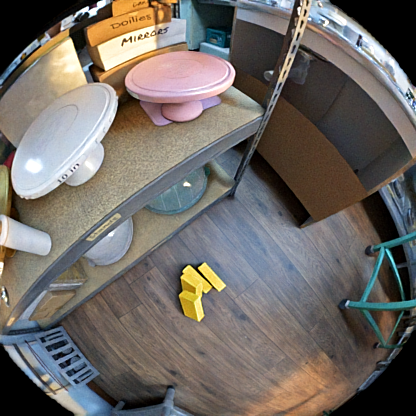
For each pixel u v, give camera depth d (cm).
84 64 161.9
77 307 66.9
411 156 19.1
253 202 94.8
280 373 62.4
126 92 38.7
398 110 15.5
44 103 25.4
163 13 21.0
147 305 76.4
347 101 55.8
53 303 50.5
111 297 76.2
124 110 40.3
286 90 86.8
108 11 13.1
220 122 39.1
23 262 26.2
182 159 35.4
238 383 61.3
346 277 81.5
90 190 32.7
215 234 88.9
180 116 37.4
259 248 87.2
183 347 69.8
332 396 38.8
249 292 80.1
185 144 36.6
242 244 87.7
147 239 75.2
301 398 49.2
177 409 39.5
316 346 67.4
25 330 37.5
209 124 38.7
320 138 49.8
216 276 74.9
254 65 67.3
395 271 61.2
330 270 83.3
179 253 85.4
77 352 57.9
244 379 62.3
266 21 29.5
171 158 35.4
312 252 86.8
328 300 77.4
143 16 19.6
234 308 77.4
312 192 68.8
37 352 33.4
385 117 38.9
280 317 75.5
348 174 46.5
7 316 18.0
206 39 130.7
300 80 56.5
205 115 39.7
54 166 19.4
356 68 20.2
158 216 78.6
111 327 70.6
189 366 65.7
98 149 34.1
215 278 74.6
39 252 25.0
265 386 59.2
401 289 55.2
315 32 20.0
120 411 32.6
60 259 28.4
